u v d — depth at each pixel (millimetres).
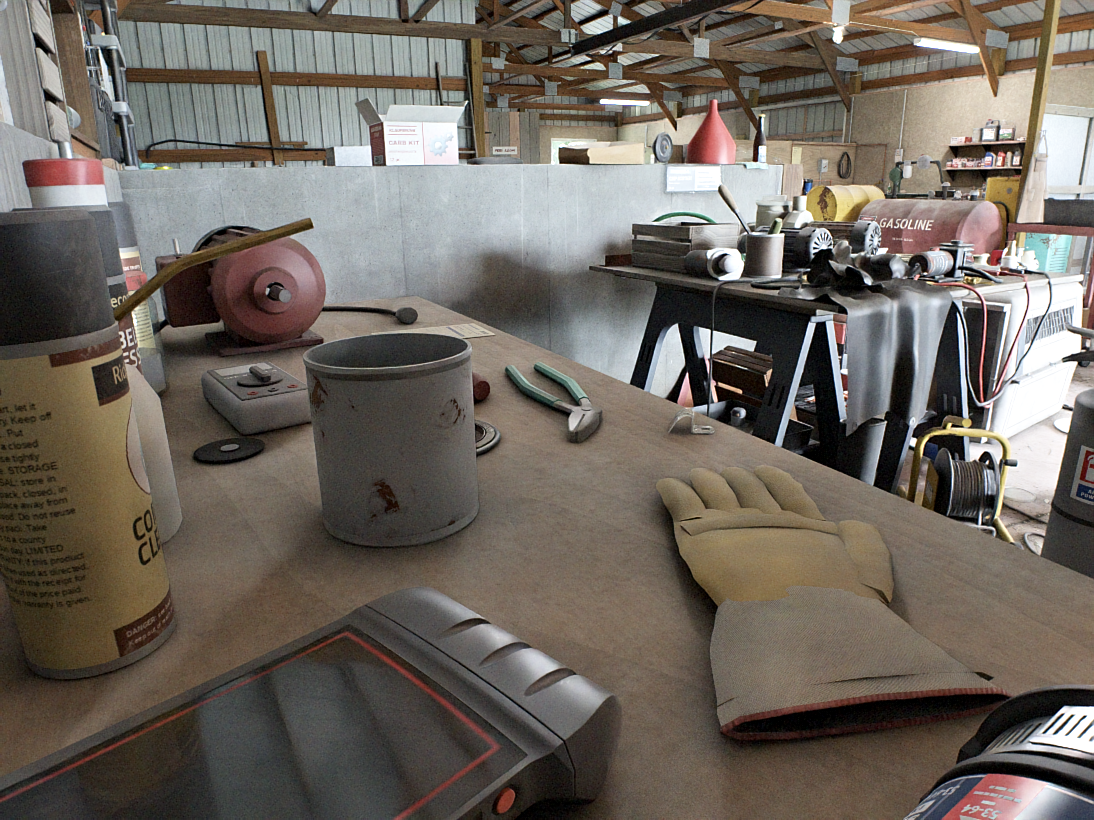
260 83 7898
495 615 355
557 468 539
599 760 231
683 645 329
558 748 220
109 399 297
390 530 420
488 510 472
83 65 1970
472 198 2732
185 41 7504
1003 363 2838
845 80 11927
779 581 347
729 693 278
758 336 2186
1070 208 4043
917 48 10548
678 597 368
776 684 279
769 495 449
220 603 369
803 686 277
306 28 7916
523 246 2879
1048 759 134
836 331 4432
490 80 16334
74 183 540
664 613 354
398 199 2608
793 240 2251
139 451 321
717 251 2102
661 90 15430
